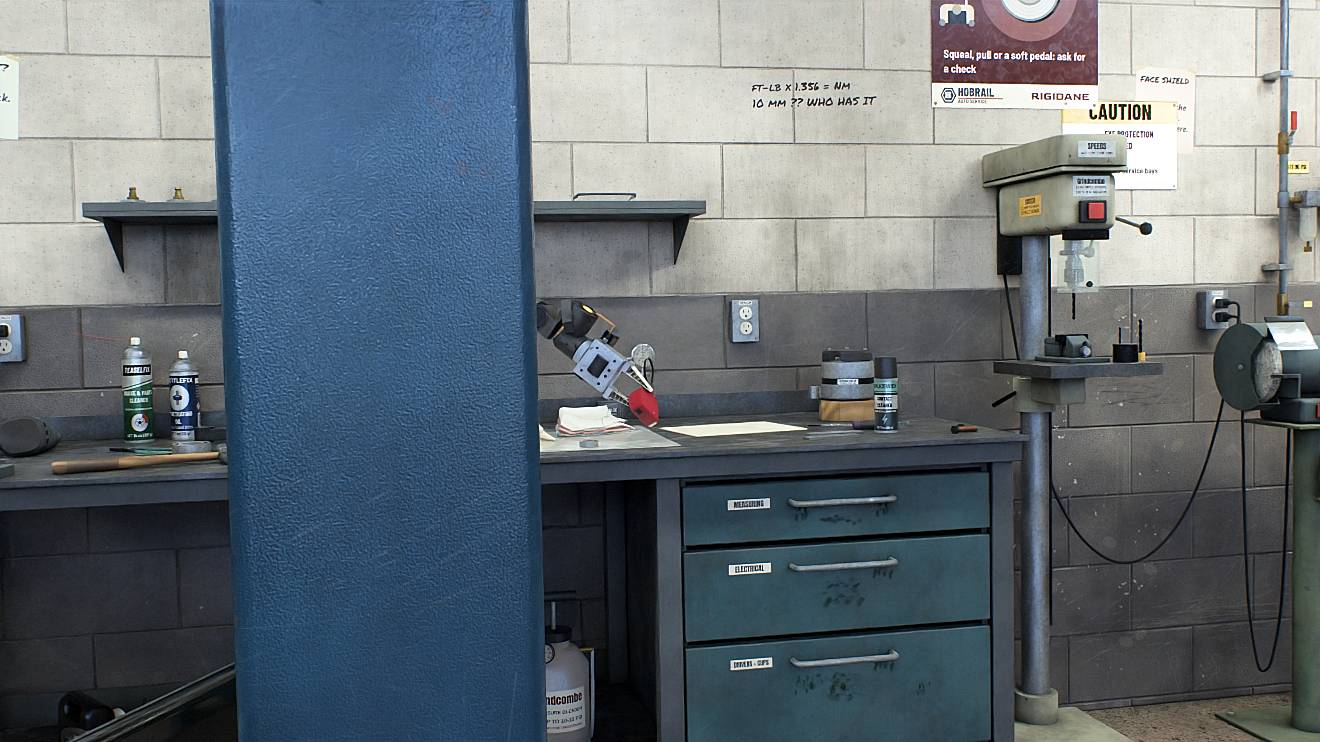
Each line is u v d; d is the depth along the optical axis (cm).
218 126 60.8
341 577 62.6
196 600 301.6
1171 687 357.5
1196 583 357.5
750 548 254.1
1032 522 328.5
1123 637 353.5
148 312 296.1
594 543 320.9
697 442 261.6
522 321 63.9
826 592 257.2
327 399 62.0
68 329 292.7
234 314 61.0
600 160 316.4
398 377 62.7
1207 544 357.6
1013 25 337.4
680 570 250.4
